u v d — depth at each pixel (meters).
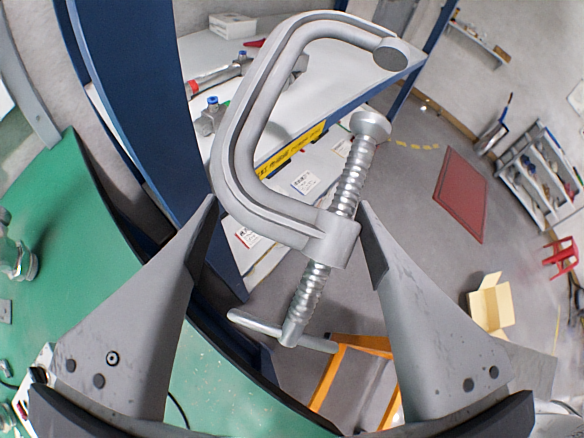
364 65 0.385
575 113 0.754
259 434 0.152
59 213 0.210
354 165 0.098
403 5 1.048
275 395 0.178
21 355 0.100
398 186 1.423
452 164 1.677
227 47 0.346
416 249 1.224
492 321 1.022
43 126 0.209
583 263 1.240
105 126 0.373
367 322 0.996
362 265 1.129
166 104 0.092
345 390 0.830
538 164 1.460
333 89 0.310
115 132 0.215
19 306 0.132
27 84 0.129
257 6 0.462
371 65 0.394
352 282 1.080
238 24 0.344
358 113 0.096
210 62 0.310
